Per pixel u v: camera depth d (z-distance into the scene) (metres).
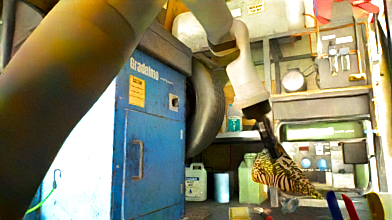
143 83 0.979
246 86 0.662
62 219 0.850
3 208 0.205
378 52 1.658
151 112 1.012
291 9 1.889
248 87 0.661
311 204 1.718
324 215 1.397
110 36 0.272
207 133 1.350
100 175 0.814
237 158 2.546
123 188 0.837
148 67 1.017
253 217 1.428
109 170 0.802
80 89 0.253
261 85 0.674
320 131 1.764
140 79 0.964
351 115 1.757
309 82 2.381
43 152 0.227
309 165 1.742
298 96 1.765
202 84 1.368
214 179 1.964
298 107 1.793
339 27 1.710
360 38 1.664
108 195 0.790
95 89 0.268
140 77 0.966
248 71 0.658
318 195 0.651
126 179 0.849
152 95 1.027
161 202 1.020
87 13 0.263
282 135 2.252
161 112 1.077
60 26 0.253
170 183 1.090
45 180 0.908
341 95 1.662
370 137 2.130
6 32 0.845
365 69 1.640
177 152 1.162
